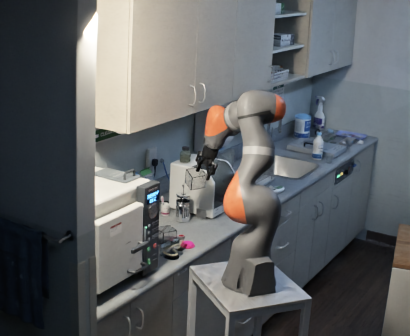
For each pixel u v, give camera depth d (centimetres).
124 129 317.8
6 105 241.5
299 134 550.0
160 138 402.5
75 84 223.3
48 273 249.2
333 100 583.6
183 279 330.8
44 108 232.4
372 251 574.1
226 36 378.0
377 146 572.8
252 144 297.5
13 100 239.2
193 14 345.0
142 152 389.3
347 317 464.6
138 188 292.8
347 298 491.5
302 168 493.9
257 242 297.3
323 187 480.0
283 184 440.8
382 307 479.7
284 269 444.2
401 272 358.5
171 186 385.1
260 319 344.1
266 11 414.5
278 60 496.2
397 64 549.1
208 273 317.2
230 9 376.3
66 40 221.3
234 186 296.6
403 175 566.6
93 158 237.9
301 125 547.6
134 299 292.1
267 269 296.1
